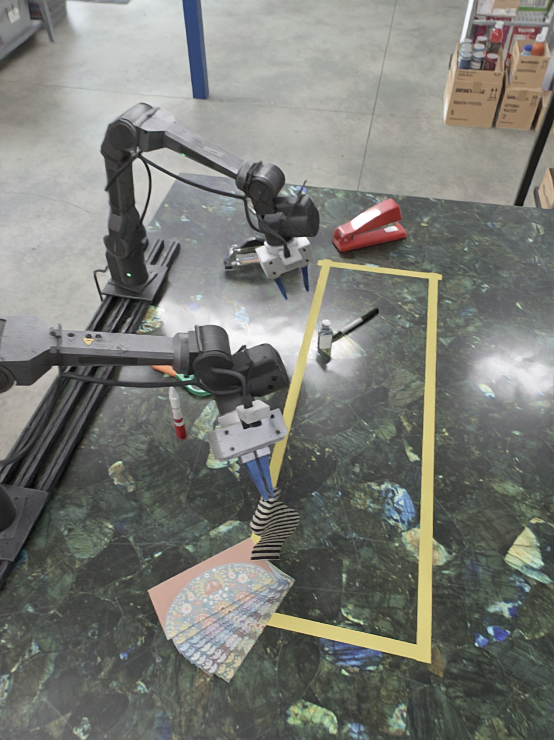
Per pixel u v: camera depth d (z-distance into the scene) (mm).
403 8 5063
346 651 883
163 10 5066
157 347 762
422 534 1007
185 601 904
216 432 805
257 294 1431
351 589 945
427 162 3360
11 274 2703
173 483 1077
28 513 1010
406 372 1257
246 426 817
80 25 4825
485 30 3808
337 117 3743
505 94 3484
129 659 878
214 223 1634
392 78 4126
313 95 3958
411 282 1458
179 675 863
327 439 1141
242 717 827
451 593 940
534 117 3682
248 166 1060
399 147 3479
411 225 1621
